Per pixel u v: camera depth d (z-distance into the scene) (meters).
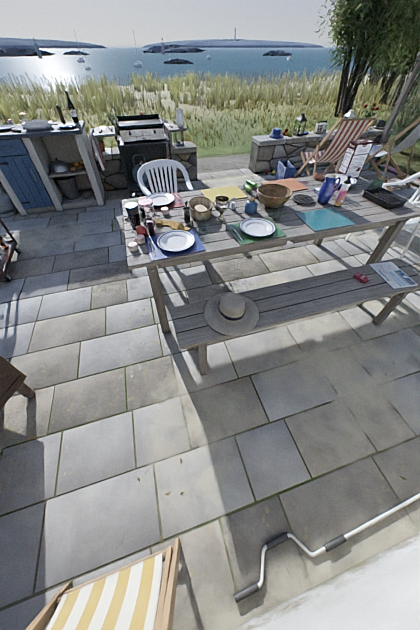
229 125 6.960
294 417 1.511
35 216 3.292
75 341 1.900
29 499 1.238
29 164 2.913
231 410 1.540
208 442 1.416
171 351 1.838
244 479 1.295
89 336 1.932
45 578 1.054
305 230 1.594
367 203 1.868
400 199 1.840
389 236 1.934
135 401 1.579
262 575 1.046
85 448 1.395
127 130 2.971
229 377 1.694
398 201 1.817
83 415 1.519
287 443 1.413
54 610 0.879
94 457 1.364
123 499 1.238
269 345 1.875
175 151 3.745
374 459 1.359
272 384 1.659
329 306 1.531
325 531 1.156
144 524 1.173
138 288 2.315
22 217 3.273
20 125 2.934
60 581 1.048
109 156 3.539
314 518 1.188
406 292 1.704
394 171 4.376
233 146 5.589
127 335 1.939
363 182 2.156
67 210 3.413
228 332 1.378
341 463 1.345
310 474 1.314
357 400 1.584
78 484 1.280
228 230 1.598
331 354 1.820
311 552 1.108
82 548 1.117
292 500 1.235
